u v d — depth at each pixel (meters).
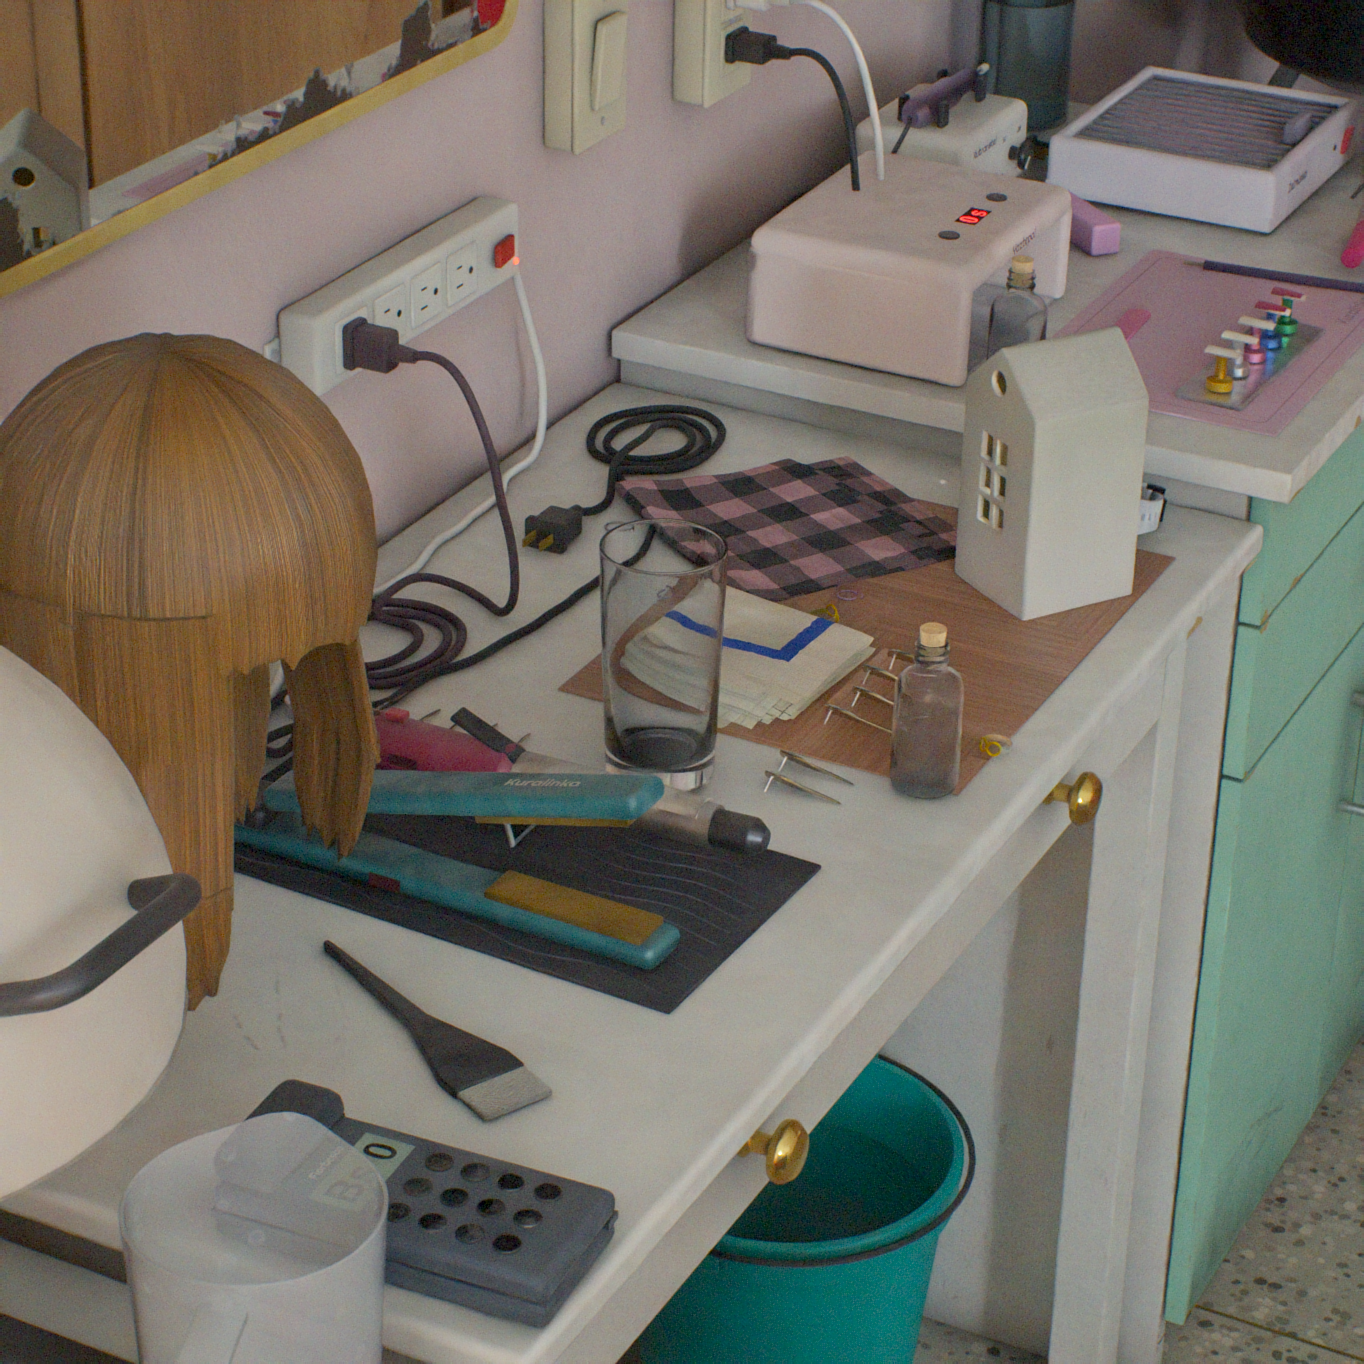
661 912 1.797
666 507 2.239
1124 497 2.112
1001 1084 2.570
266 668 1.712
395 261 2.113
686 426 2.368
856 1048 1.868
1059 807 2.105
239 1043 1.685
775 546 2.196
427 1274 1.500
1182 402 2.329
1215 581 2.181
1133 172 2.658
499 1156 1.604
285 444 1.518
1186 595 2.156
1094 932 2.365
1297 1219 2.829
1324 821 2.621
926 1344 2.674
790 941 1.779
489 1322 1.494
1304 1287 2.748
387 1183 1.537
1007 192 2.449
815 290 2.365
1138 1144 2.533
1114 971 2.371
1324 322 2.467
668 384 2.449
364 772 1.693
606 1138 1.618
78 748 1.244
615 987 1.731
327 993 1.726
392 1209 1.518
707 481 2.281
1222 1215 2.620
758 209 2.631
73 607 1.499
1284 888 2.552
